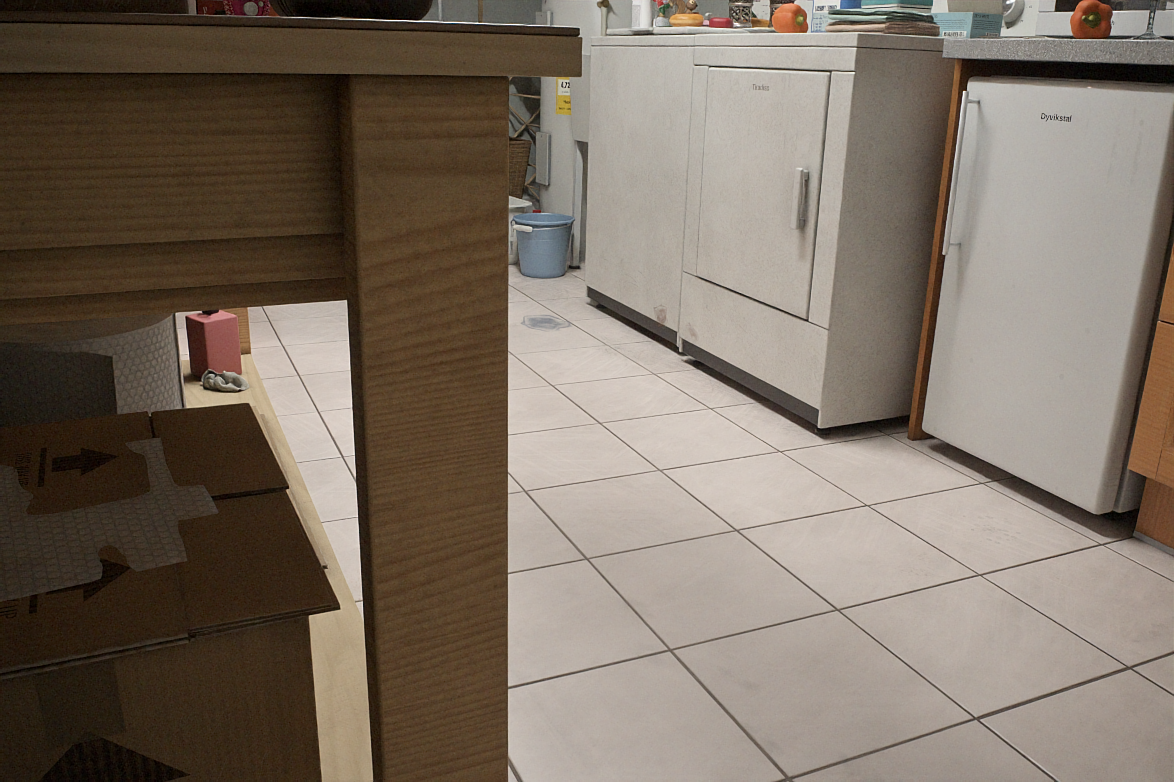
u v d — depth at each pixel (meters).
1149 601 1.668
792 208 2.293
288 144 0.549
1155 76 2.302
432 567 0.622
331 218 0.571
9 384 1.131
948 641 1.541
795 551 1.817
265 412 1.861
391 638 0.625
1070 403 1.921
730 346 2.662
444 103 0.540
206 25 0.456
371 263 0.550
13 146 0.495
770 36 2.348
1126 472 1.893
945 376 2.226
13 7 0.484
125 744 0.675
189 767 0.703
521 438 2.320
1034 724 1.346
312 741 0.743
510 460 2.193
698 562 1.769
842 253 2.219
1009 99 1.977
